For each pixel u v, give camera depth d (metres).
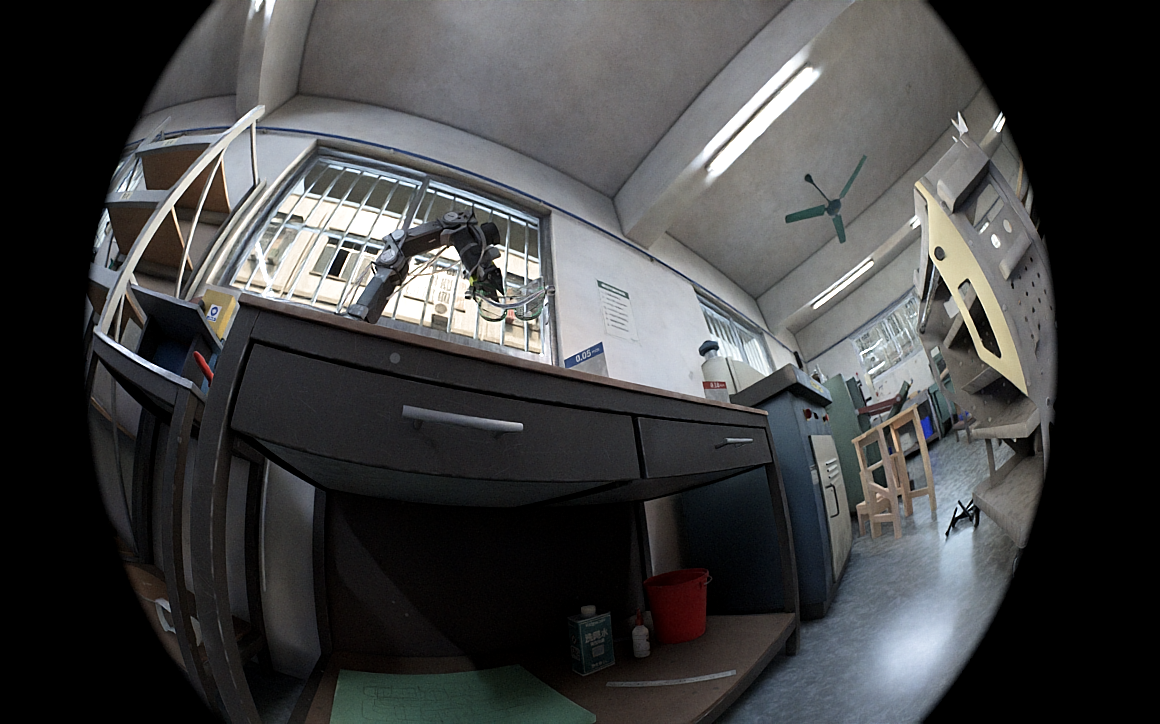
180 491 0.153
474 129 1.979
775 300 3.881
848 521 0.957
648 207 2.211
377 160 1.414
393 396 0.316
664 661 0.536
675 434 0.557
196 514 0.102
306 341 0.270
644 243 2.511
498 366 0.411
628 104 1.911
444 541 0.797
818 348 4.704
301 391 0.250
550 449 0.402
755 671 0.368
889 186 2.056
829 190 2.399
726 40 1.324
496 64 1.547
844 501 0.999
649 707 0.342
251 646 0.197
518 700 0.388
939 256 0.284
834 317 4.433
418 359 0.350
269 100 0.846
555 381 0.453
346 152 1.298
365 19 0.912
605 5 1.203
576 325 1.613
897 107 1.102
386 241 0.638
